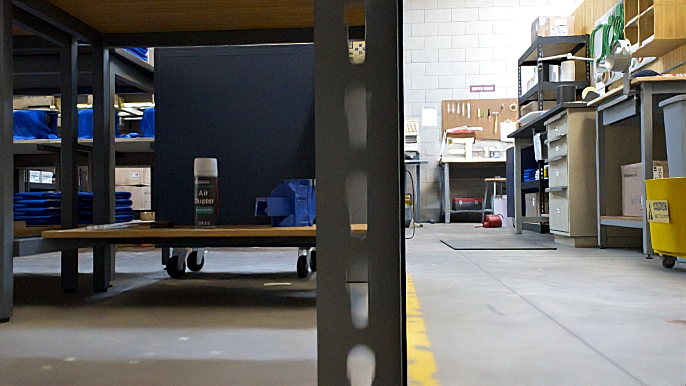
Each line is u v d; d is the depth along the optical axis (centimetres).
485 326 142.4
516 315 156.0
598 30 540.1
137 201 658.0
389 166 26.6
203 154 237.1
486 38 934.3
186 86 238.1
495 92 931.7
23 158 507.6
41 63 222.4
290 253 362.4
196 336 134.8
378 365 26.5
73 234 169.0
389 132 26.6
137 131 500.5
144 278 244.8
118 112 515.1
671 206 243.1
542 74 570.7
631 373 102.9
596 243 388.0
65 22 185.0
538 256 326.4
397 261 26.5
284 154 234.6
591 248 379.8
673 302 174.9
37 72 222.6
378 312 26.5
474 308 166.8
